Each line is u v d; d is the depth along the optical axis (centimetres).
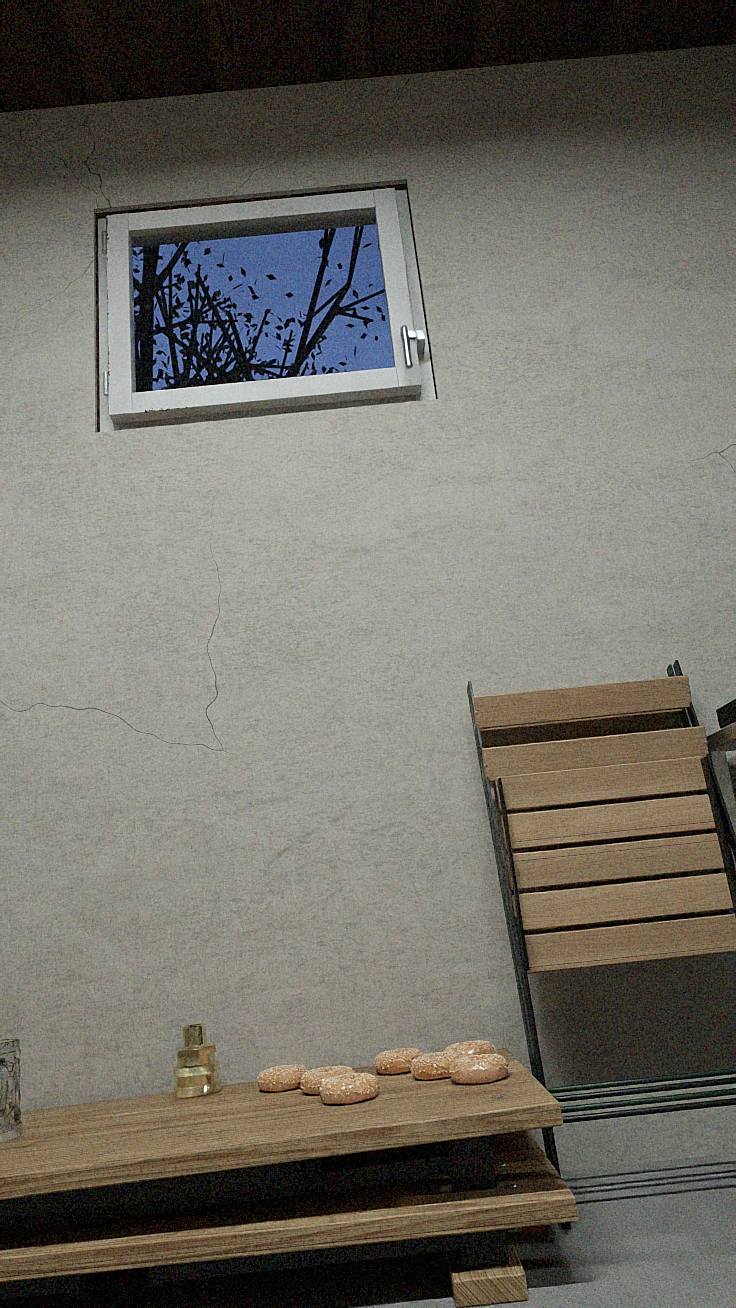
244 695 180.8
